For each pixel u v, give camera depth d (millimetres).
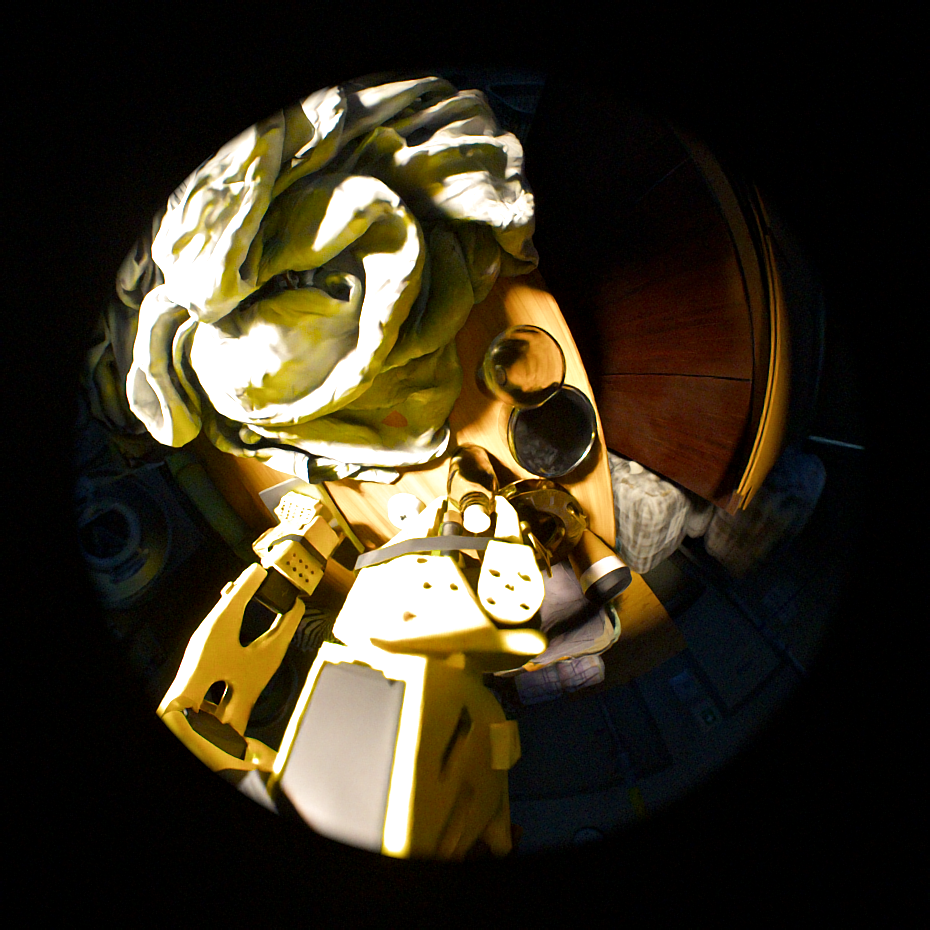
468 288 98
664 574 899
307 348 79
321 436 134
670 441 291
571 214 160
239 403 73
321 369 96
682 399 220
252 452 111
